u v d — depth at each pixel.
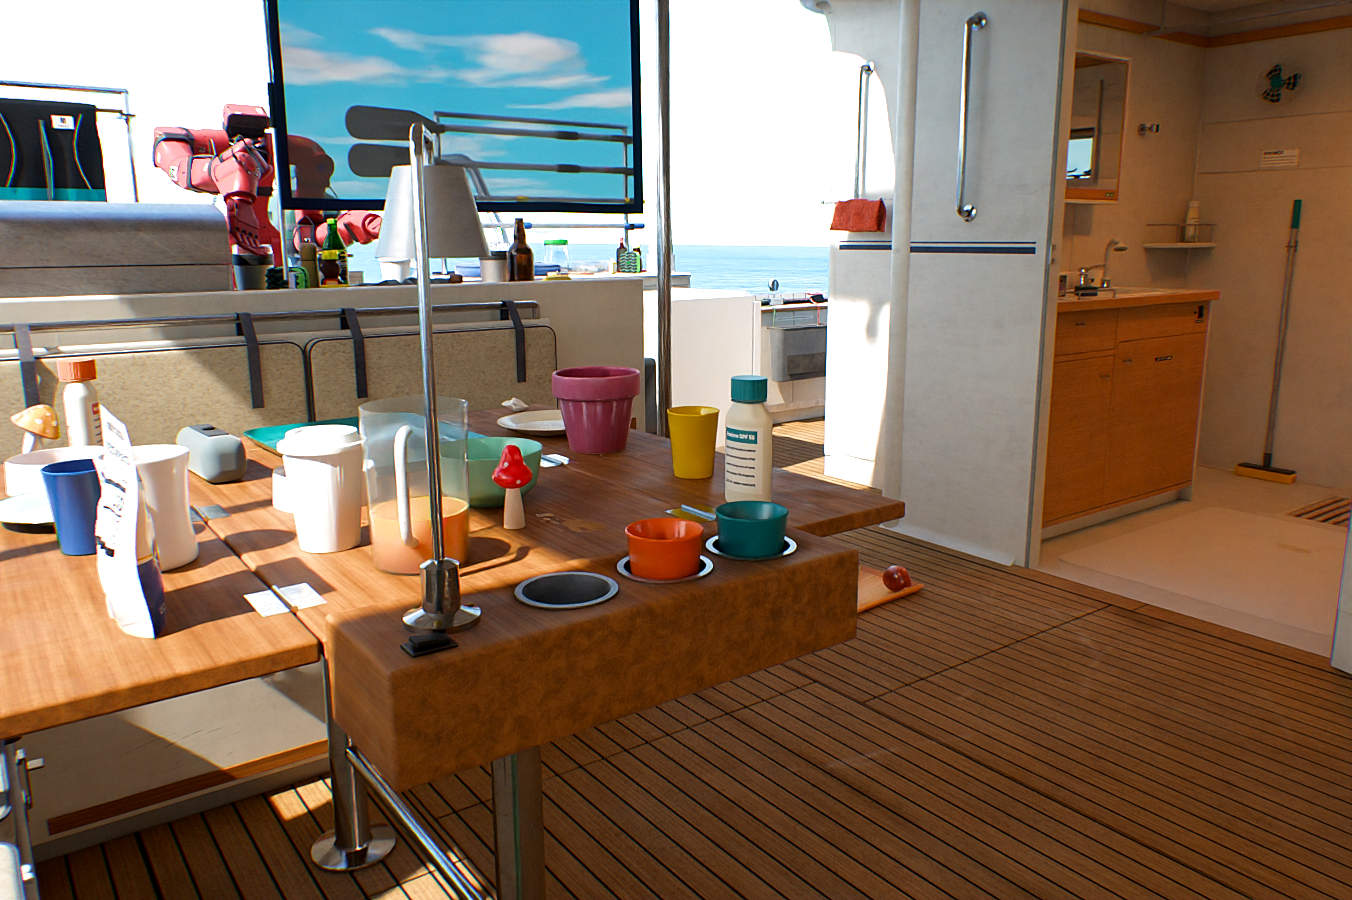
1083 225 4.157
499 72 2.614
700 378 4.284
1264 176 4.380
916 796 1.962
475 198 2.646
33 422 1.461
